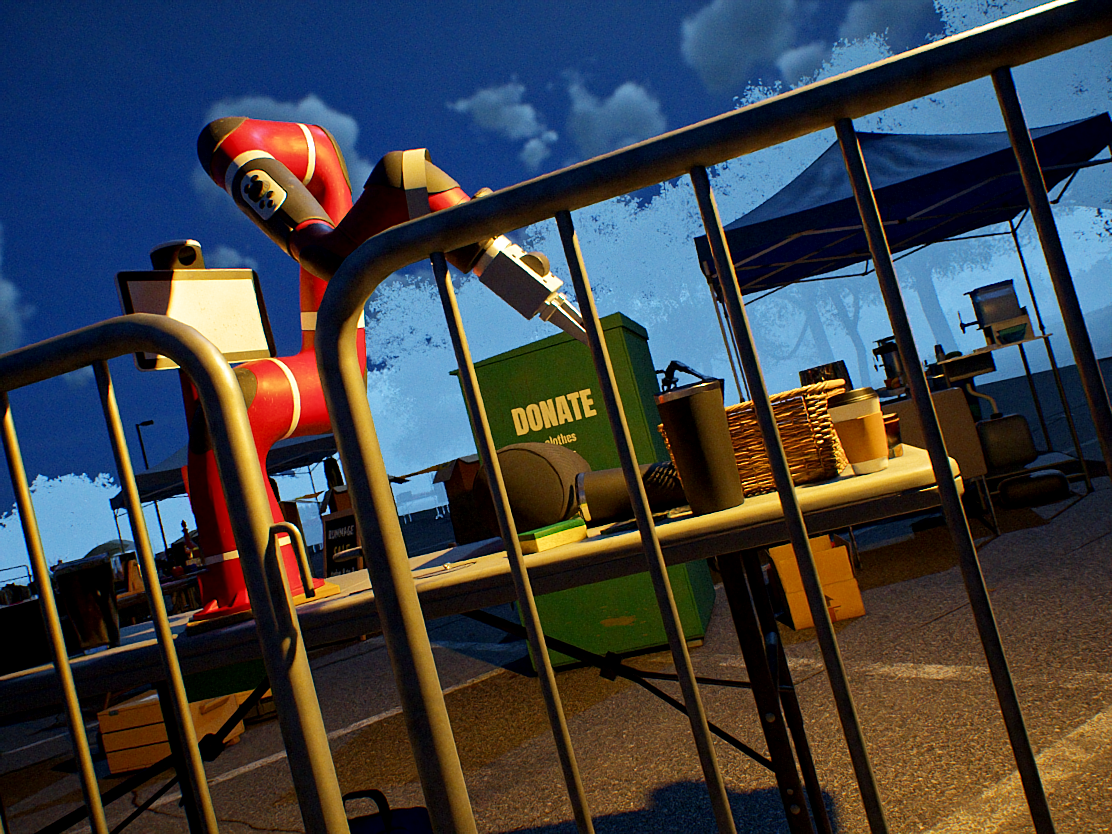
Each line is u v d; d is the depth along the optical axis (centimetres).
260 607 88.1
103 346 92.0
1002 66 73.4
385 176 122.4
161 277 153.5
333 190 158.8
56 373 94.6
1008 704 73.9
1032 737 211.7
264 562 88.4
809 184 820.2
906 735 231.8
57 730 601.7
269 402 149.7
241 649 135.5
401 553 86.8
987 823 178.4
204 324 157.3
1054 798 181.4
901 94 74.9
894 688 268.7
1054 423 933.1
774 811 207.8
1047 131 726.0
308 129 156.7
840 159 851.0
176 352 90.1
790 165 4616.1
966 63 73.1
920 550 461.6
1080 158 771.0
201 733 404.4
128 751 409.5
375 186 123.2
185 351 89.8
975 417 654.8
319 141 156.8
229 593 149.6
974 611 74.8
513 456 148.6
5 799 431.0
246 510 88.6
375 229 123.1
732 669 333.2
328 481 1569.9
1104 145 723.3
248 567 88.5
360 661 564.8
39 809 393.3
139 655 139.6
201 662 137.1
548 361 393.8
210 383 89.3
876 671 288.6
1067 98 3268.0
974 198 979.0
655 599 384.1
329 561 701.9
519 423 396.9
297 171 155.2
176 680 91.7
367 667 536.8
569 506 154.1
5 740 616.7
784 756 123.4
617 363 387.0
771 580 417.1
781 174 4697.3
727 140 77.7
